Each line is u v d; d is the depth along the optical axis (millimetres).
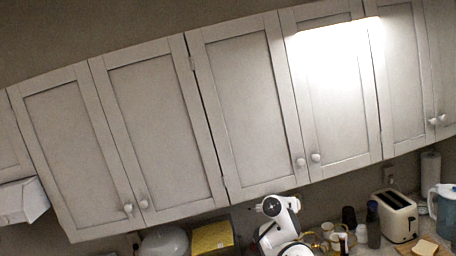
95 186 955
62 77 851
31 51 1105
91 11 1097
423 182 1347
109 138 913
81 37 1118
